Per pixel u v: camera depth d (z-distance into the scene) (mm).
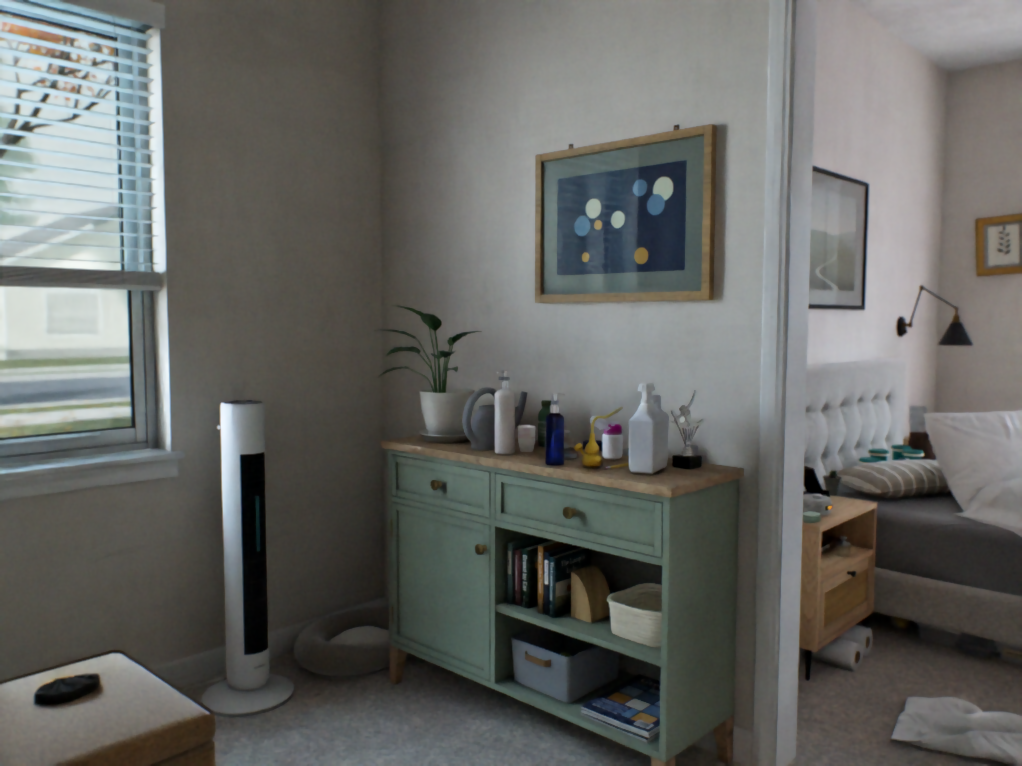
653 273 2344
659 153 2310
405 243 3095
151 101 2601
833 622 2780
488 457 2338
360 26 3073
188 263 2643
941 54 4879
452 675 2782
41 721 1610
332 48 2990
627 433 2450
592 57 2467
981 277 5153
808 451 3719
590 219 2485
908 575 3035
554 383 2633
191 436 2679
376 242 3176
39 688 1707
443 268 2959
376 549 3251
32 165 2340
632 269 2391
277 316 2883
